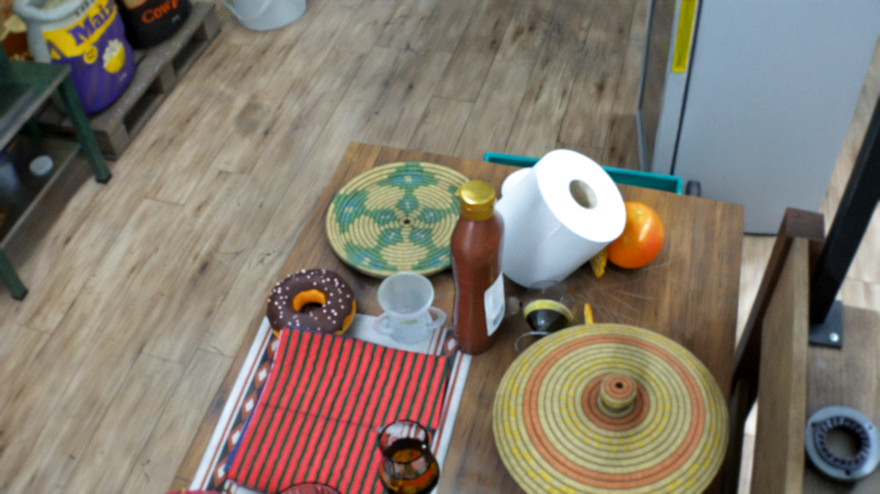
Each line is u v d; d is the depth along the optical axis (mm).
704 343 918
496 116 2484
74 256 2189
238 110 2577
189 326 2008
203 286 2093
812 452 823
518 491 811
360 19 2891
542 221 882
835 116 1782
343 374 909
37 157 2243
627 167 2308
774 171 1932
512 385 799
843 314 955
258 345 949
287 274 1021
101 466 1747
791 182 1950
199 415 1833
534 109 2498
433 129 2458
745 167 1936
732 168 1944
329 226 1049
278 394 895
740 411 1016
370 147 1172
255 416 877
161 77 2592
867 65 1666
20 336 2007
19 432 1810
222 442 863
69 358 1954
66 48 2215
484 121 2471
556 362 802
